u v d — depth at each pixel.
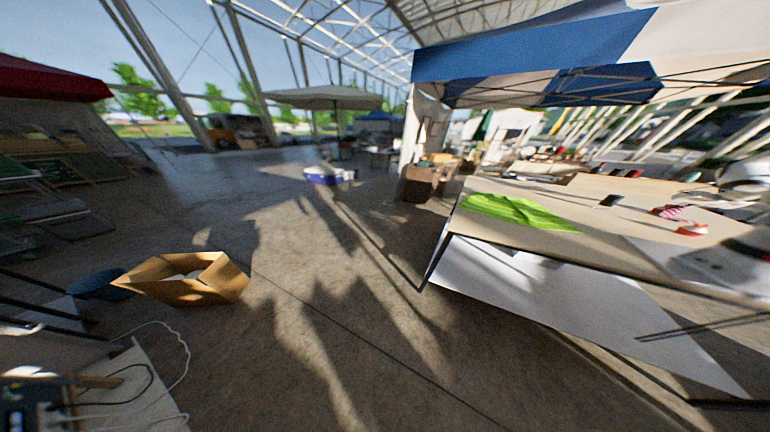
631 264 0.578
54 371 0.774
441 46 1.499
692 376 0.727
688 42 1.012
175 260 1.111
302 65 8.894
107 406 0.734
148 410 0.726
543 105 3.272
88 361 0.850
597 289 1.123
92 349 0.844
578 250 0.641
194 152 7.465
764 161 0.657
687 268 0.555
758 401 0.643
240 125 9.903
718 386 0.700
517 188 1.330
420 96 2.120
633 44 1.093
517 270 1.262
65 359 0.786
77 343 0.779
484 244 1.543
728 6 0.910
